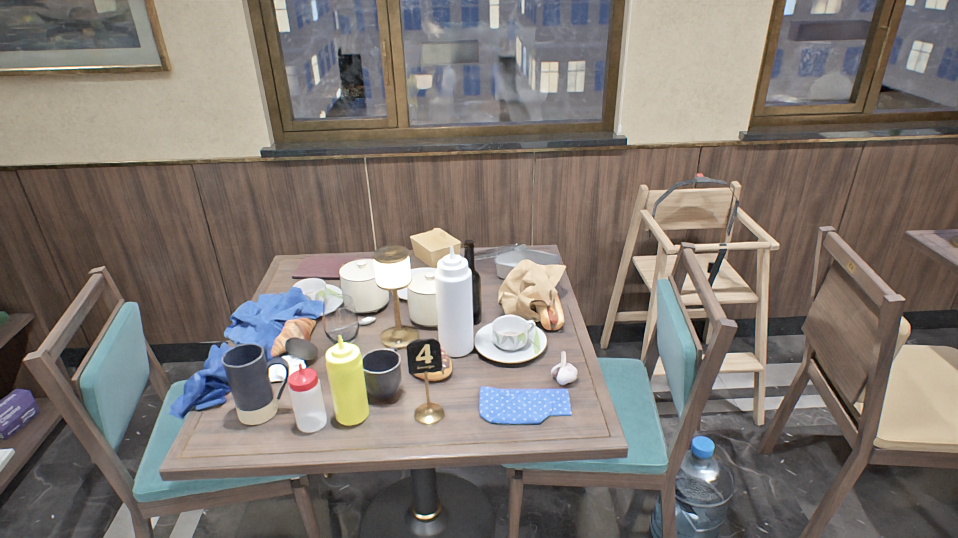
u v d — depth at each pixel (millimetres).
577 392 1310
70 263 2425
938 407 1640
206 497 1504
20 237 2359
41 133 2179
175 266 2454
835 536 1850
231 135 2216
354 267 1584
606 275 2574
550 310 1518
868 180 2414
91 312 2542
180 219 2354
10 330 2066
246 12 2039
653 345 1797
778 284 2639
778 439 2209
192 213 2344
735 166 2357
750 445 2186
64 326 1354
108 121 2170
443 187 2341
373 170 2294
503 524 1912
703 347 2710
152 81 2109
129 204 2314
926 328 2797
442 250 1794
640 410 1658
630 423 1612
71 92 2114
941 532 1855
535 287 1517
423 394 1314
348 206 2361
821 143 2327
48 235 2361
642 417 1634
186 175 2268
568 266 2543
